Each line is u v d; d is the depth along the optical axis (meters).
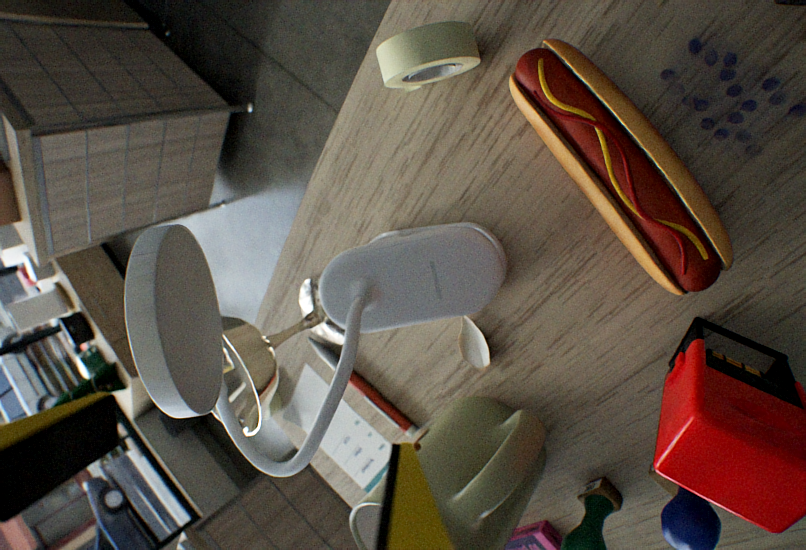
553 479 0.308
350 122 0.299
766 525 0.136
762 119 0.161
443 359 0.330
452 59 0.198
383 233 0.312
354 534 0.274
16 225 1.437
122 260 3.225
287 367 0.468
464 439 0.278
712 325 0.204
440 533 0.059
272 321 0.452
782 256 0.174
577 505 0.303
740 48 0.156
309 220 0.361
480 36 0.223
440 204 0.282
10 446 0.066
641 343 0.233
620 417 0.258
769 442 0.129
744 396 0.151
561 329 0.262
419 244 0.254
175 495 3.065
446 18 0.230
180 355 0.147
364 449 0.440
